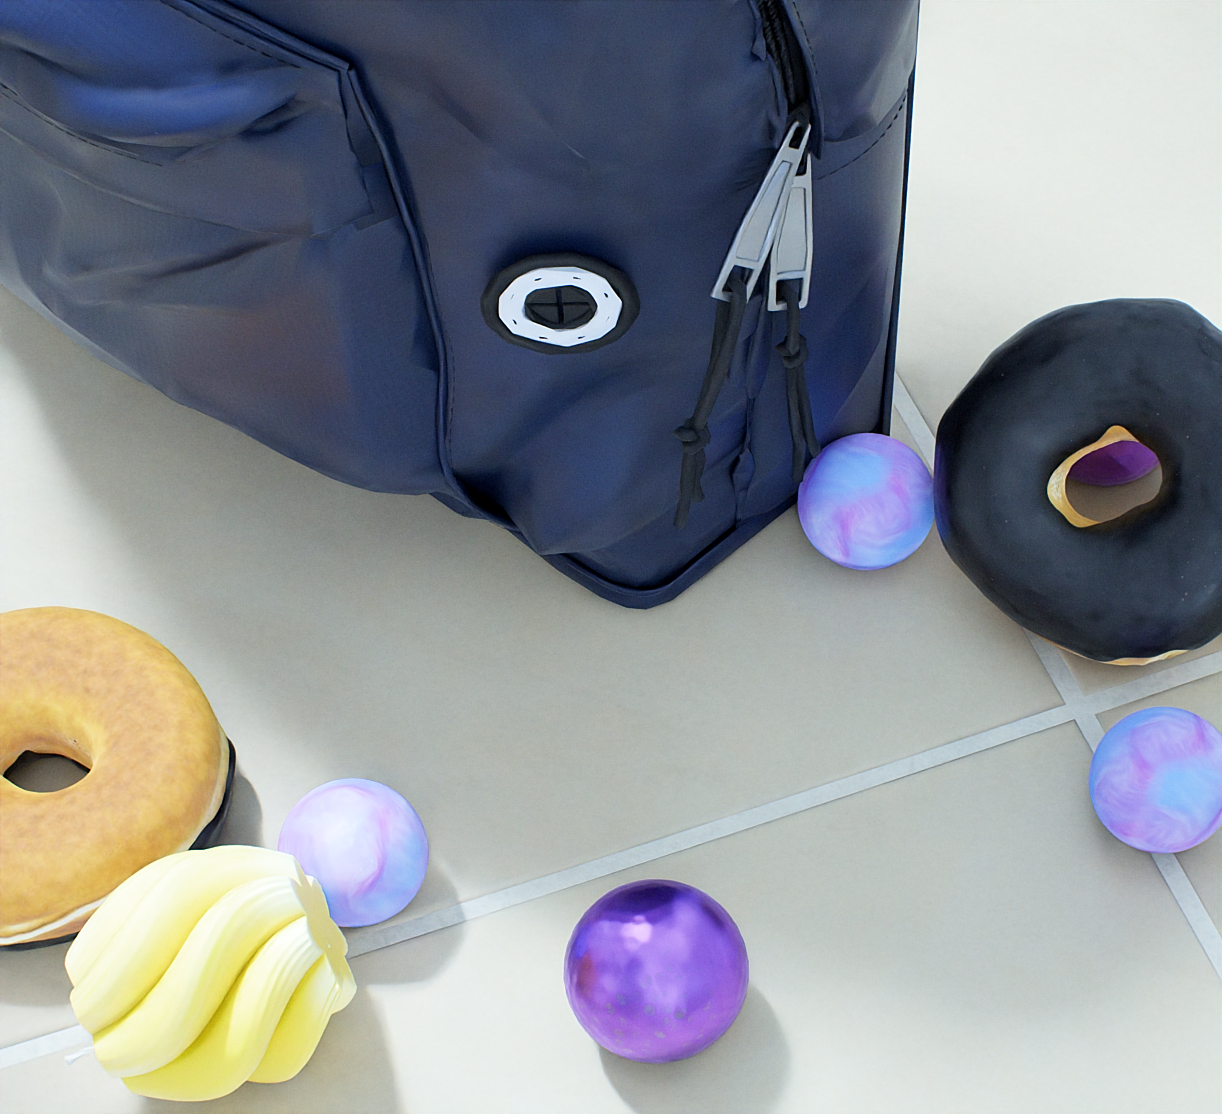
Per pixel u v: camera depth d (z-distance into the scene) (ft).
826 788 2.372
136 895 2.152
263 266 2.115
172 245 2.121
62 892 2.216
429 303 2.163
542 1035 2.234
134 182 2.083
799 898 2.304
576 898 2.310
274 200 2.034
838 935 2.282
